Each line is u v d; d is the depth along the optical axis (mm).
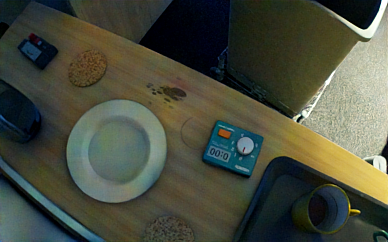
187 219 544
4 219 385
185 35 1722
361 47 1693
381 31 1740
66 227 540
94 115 594
